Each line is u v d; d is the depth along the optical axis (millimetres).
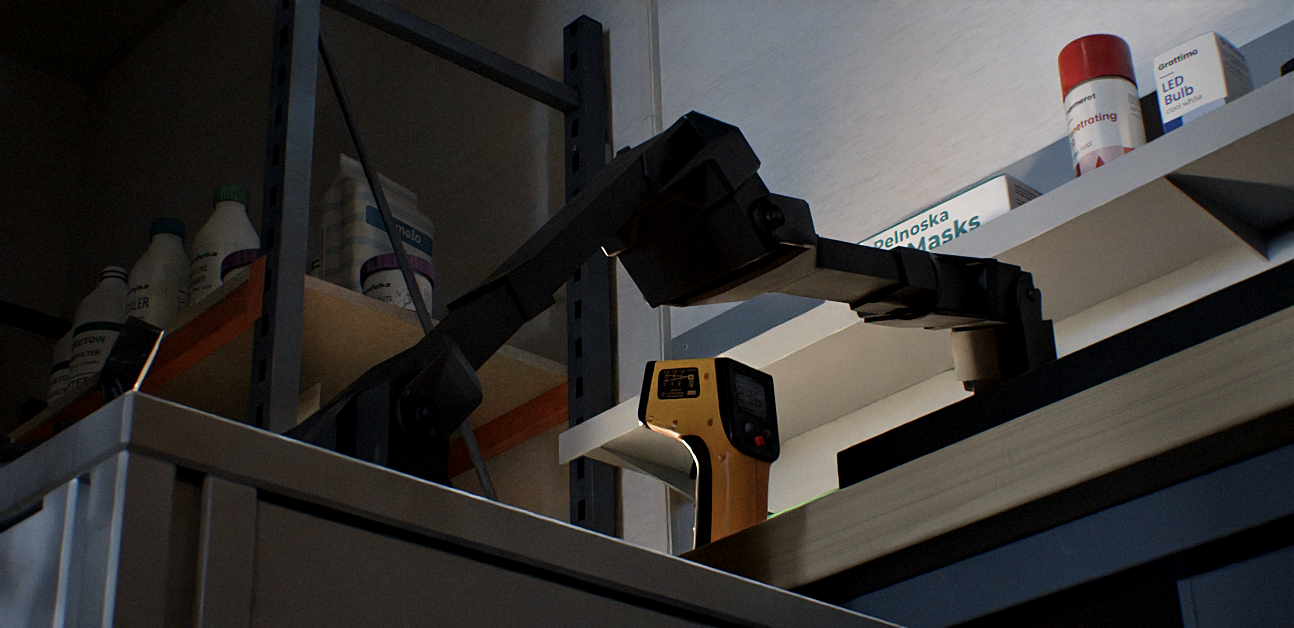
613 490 2188
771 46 2227
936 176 1967
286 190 2015
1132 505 845
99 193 3604
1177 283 1688
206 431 491
